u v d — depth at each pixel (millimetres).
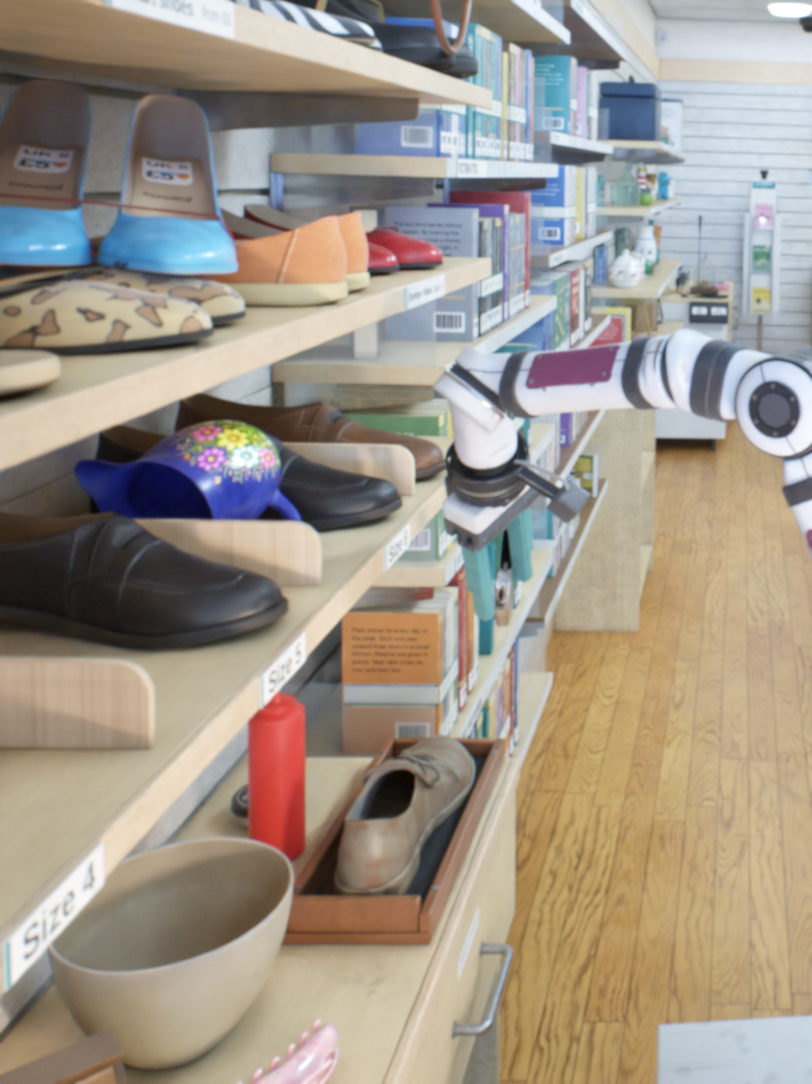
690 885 2502
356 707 1562
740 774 2972
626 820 2746
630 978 2207
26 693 635
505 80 1892
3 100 937
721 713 3307
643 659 3658
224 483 928
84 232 752
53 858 539
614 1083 1952
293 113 1238
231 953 914
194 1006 902
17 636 786
